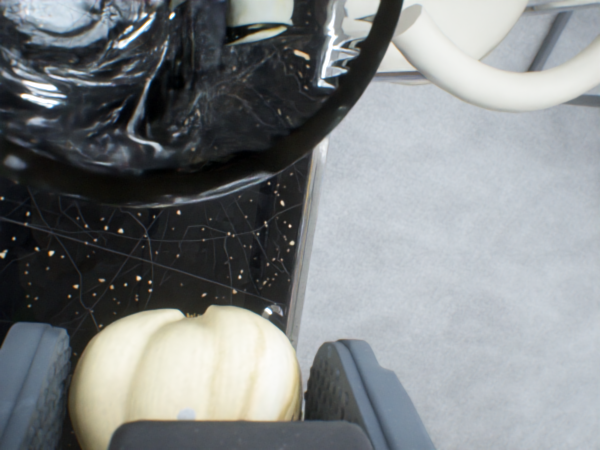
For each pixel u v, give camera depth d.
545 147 1.797
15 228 0.208
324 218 1.463
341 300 1.551
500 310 1.876
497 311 1.870
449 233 1.685
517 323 1.934
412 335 1.710
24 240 0.211
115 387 0.126
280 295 0.270
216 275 0.251
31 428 0.100
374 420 0.117
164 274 0.240
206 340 0.133
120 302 0.234
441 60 0.431
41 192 0.210
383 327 1.647
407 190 1.572
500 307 1.873
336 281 1.528
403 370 1.726
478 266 1.777
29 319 0.218
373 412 0.119
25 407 0.102
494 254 1.799
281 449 0.066
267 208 0.256
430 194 1.615
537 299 1.955
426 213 1.624
